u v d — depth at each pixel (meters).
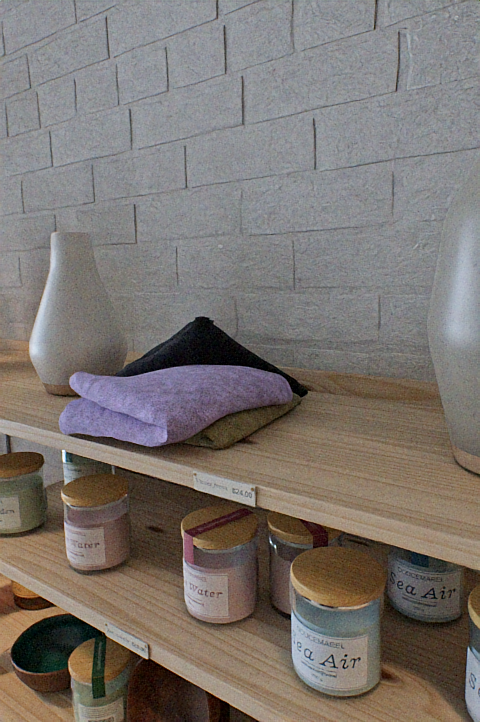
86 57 0.886
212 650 0.503
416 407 0.618
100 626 0.561
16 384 0.808
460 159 0.576
